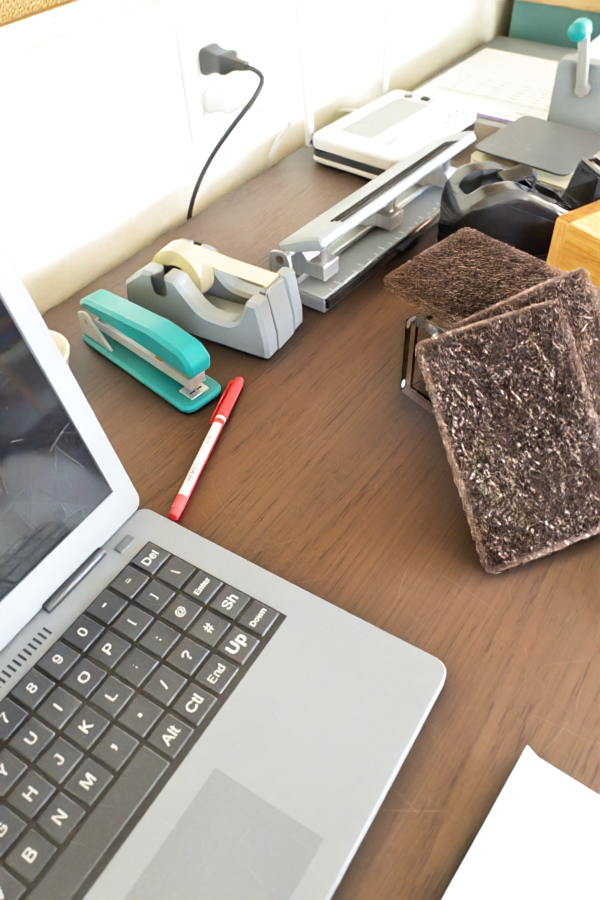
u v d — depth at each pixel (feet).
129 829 1.099
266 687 1.257
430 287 1.730
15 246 2.046
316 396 1.841
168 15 2.156
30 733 1.205
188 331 2.021
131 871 1.058
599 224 1.887
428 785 1.170
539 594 1.413
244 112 2.239
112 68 2.070
